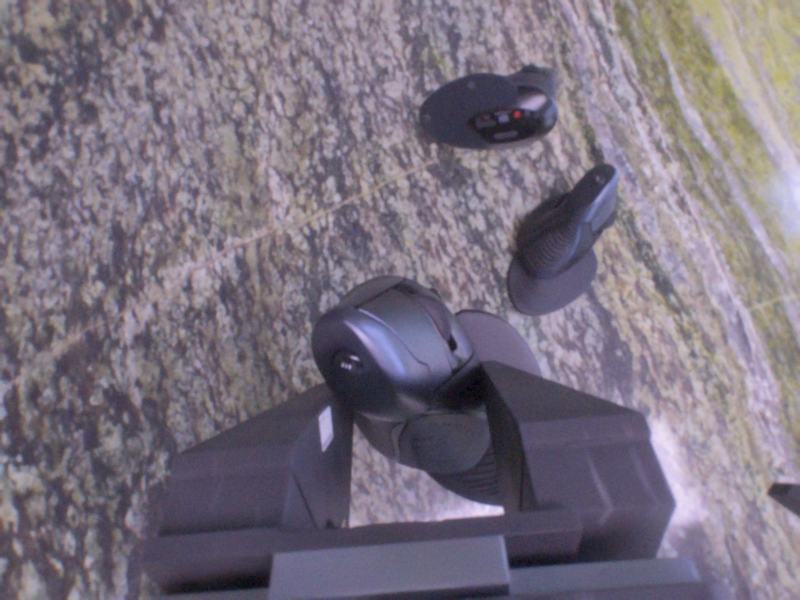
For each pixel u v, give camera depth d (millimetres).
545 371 458
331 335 163
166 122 499
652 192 495
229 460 120
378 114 505
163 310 462
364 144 498
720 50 528
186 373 451
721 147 506
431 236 481
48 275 466
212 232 477
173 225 478
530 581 100
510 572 101
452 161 497
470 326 228
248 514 113
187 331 459
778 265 483
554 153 501
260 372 453
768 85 521
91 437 439
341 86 510
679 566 99
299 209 484
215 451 122
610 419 117
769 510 439
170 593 112
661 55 525
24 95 501
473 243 481
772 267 482
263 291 467
